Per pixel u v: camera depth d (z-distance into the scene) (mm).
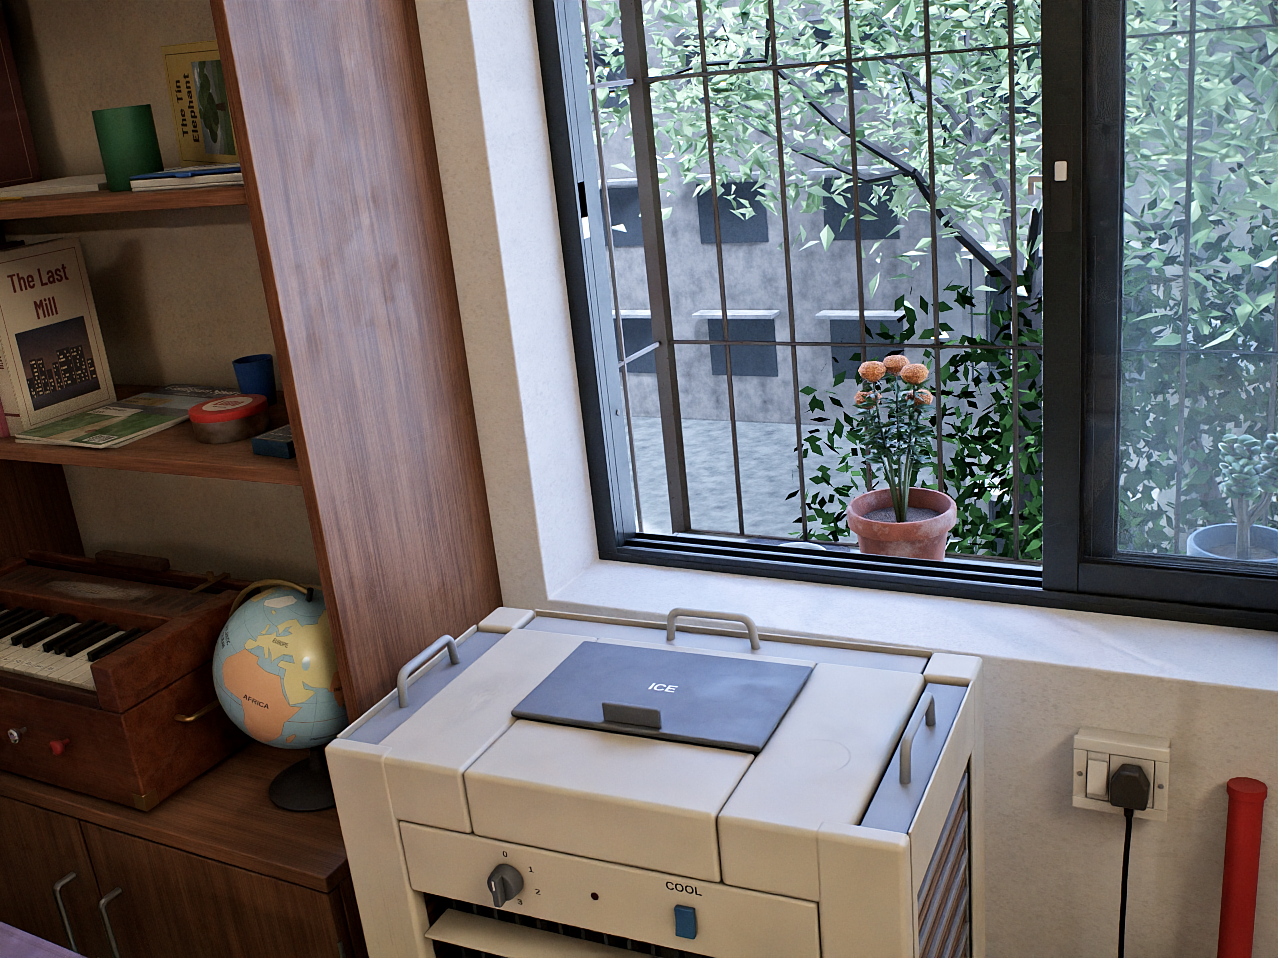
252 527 1829
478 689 1293
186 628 1565
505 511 1605
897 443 1709
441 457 1518
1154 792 1284
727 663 1276
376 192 1382
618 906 1116
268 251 1246
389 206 1403
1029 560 1827
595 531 1719
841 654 1299
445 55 1426
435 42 1426
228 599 1634
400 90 1406
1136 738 1295
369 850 1229
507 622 1444
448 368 1518
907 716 1168
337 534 1362
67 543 2012
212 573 1688
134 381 1846
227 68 1194
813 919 1029
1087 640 1365
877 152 8462
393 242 1413
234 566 1876
